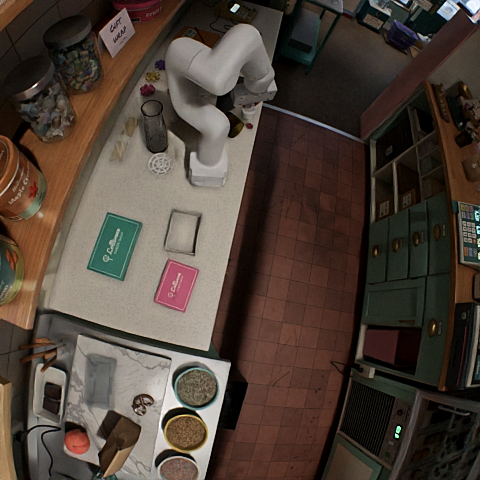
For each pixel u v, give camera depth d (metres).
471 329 0.844
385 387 1.265
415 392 1.023
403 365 1.332
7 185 0.288
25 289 0.356
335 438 1.476
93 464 0.602
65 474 0.564
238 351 1.638
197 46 0.428
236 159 0.927
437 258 1.166
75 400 0.628
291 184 1.979
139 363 0.695
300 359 1.698
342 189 2.065
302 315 1.769
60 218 0.405
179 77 0.517
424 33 2.825
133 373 0.685
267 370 1.642
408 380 1.249
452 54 1.072
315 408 1.634
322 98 2.277
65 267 0.737
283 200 1.934
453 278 1.017
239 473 1.433
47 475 0.542
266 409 1.579
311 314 1.783
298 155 2.055
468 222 1.032
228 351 1.627
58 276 0.726
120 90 0.480
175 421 0.673
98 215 0.793
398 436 1.005
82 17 0.326
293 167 2.018
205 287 0.809
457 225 1.077
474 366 0.779
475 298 0.983
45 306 0.679
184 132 0.914
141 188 0.839
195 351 0.826
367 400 1.376
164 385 0.694
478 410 0.634
